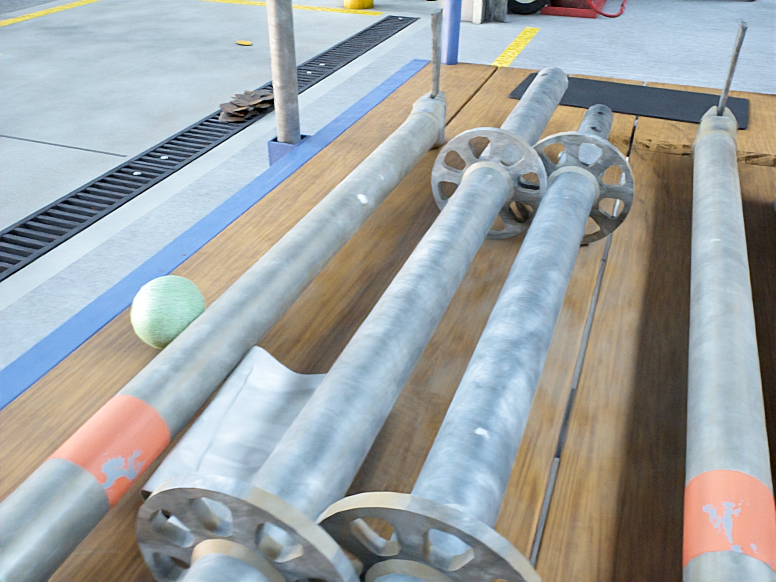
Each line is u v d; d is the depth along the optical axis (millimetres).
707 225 687
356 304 665
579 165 719
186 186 1607
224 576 323
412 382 570
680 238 780
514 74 1319
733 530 378
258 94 2094
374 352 465
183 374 491
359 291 684
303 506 365
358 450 412
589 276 711
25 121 1963
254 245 760
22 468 490
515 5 3191
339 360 469
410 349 488
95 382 567
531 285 536
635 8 3347
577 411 543
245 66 2450
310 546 314
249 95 2068
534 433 523
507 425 417
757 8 3369
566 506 466
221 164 1716
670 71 2438
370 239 773
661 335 627
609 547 439
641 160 970
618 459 501
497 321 503
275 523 314
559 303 546
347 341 616
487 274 713
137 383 476
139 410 456
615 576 422
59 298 1215
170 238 1399
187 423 529
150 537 359
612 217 739
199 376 499
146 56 2551
